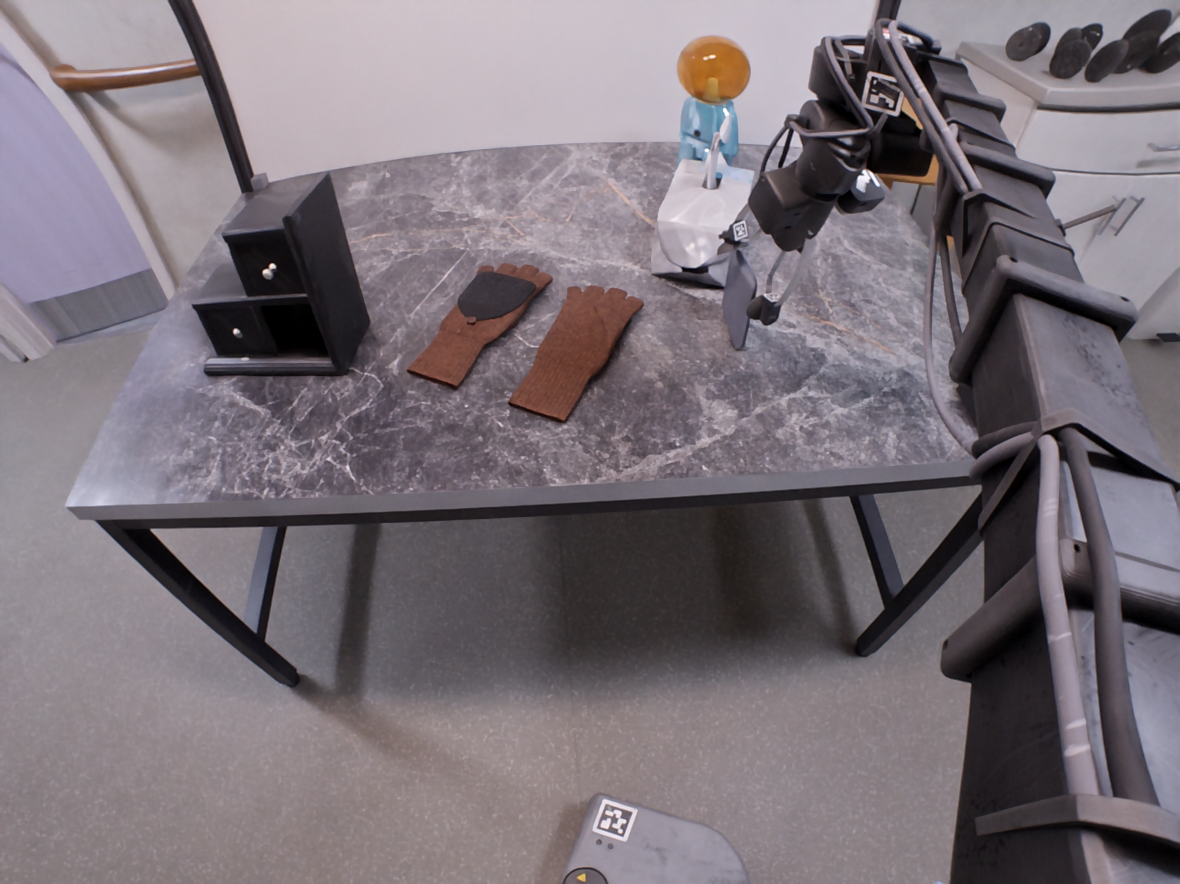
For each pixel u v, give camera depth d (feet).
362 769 3.630
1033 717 0.326
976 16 4.379
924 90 0.772
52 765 3.434
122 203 4.993
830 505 4.890
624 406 2.300
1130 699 0.263
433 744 3.765
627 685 4.032
